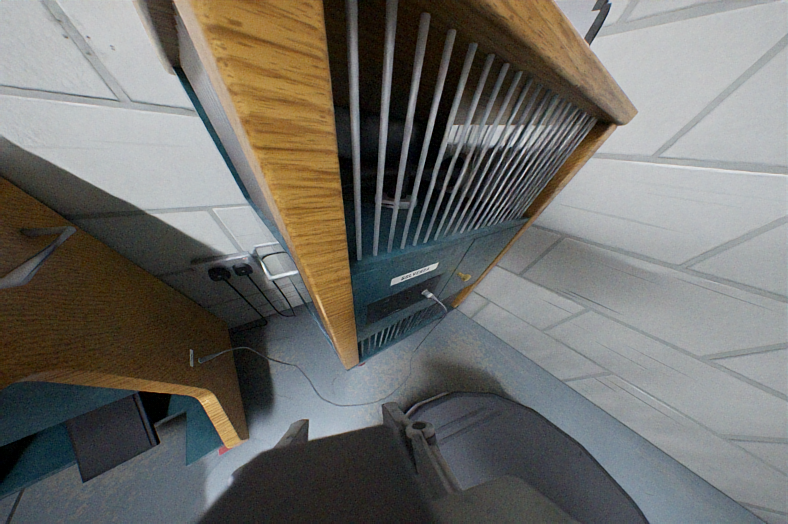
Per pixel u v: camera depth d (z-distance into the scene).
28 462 0.392
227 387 0.502
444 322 0.953
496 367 0.775
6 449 0.396
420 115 0.445
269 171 0.105
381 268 0.256
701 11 0.278
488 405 0.462
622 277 0.474
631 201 0.407
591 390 0.672
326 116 0.101
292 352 0.755
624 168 0.394
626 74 0.345
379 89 0.263
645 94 0.340
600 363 0.607
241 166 0.258
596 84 0.198
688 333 0.434
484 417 0.440
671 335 0.457
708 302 0.393
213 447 0.433
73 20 0.246
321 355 0.755
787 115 0.267
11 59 0.243
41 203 0.313
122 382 0.285
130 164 0.355
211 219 0.489
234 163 0.315
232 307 0.739
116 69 0.283
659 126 0.344
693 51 0.294
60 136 0.298
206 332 0.560
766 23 0.253
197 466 0.483
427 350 0.814
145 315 0.383
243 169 0.247
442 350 0.820
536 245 0.589
